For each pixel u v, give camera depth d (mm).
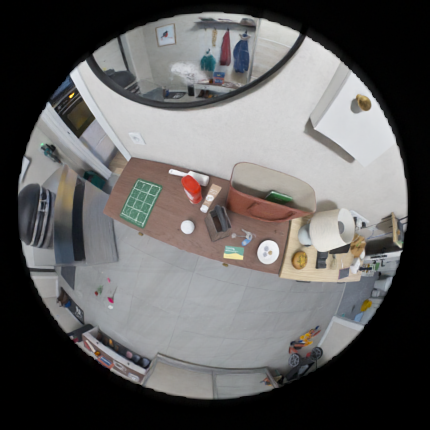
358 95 66
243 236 568
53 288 772
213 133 417
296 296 1176
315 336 891
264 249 549
